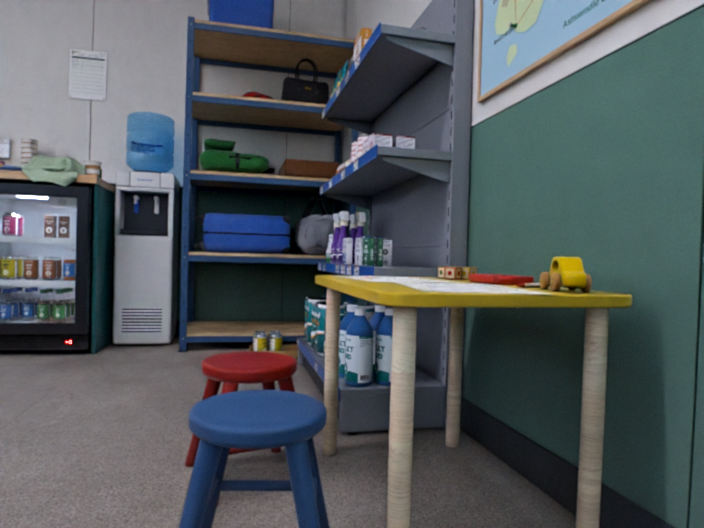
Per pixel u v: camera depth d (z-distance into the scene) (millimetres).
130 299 2775
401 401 777
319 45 2912
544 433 1159
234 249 2796
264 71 3257
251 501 1066
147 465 1229
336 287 1066
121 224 2797
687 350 799
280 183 2782
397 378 780
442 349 1575
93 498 1053
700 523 765
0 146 2888
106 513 994
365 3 2872
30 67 2937
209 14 2800
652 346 867
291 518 1001
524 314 1252
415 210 1863
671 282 832
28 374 2082
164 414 1626
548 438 1144
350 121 2423
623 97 944
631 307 915
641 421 885
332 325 1321
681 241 815
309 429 756
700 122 784
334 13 3355
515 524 999
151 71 3096
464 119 1543
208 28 2672
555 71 1149
